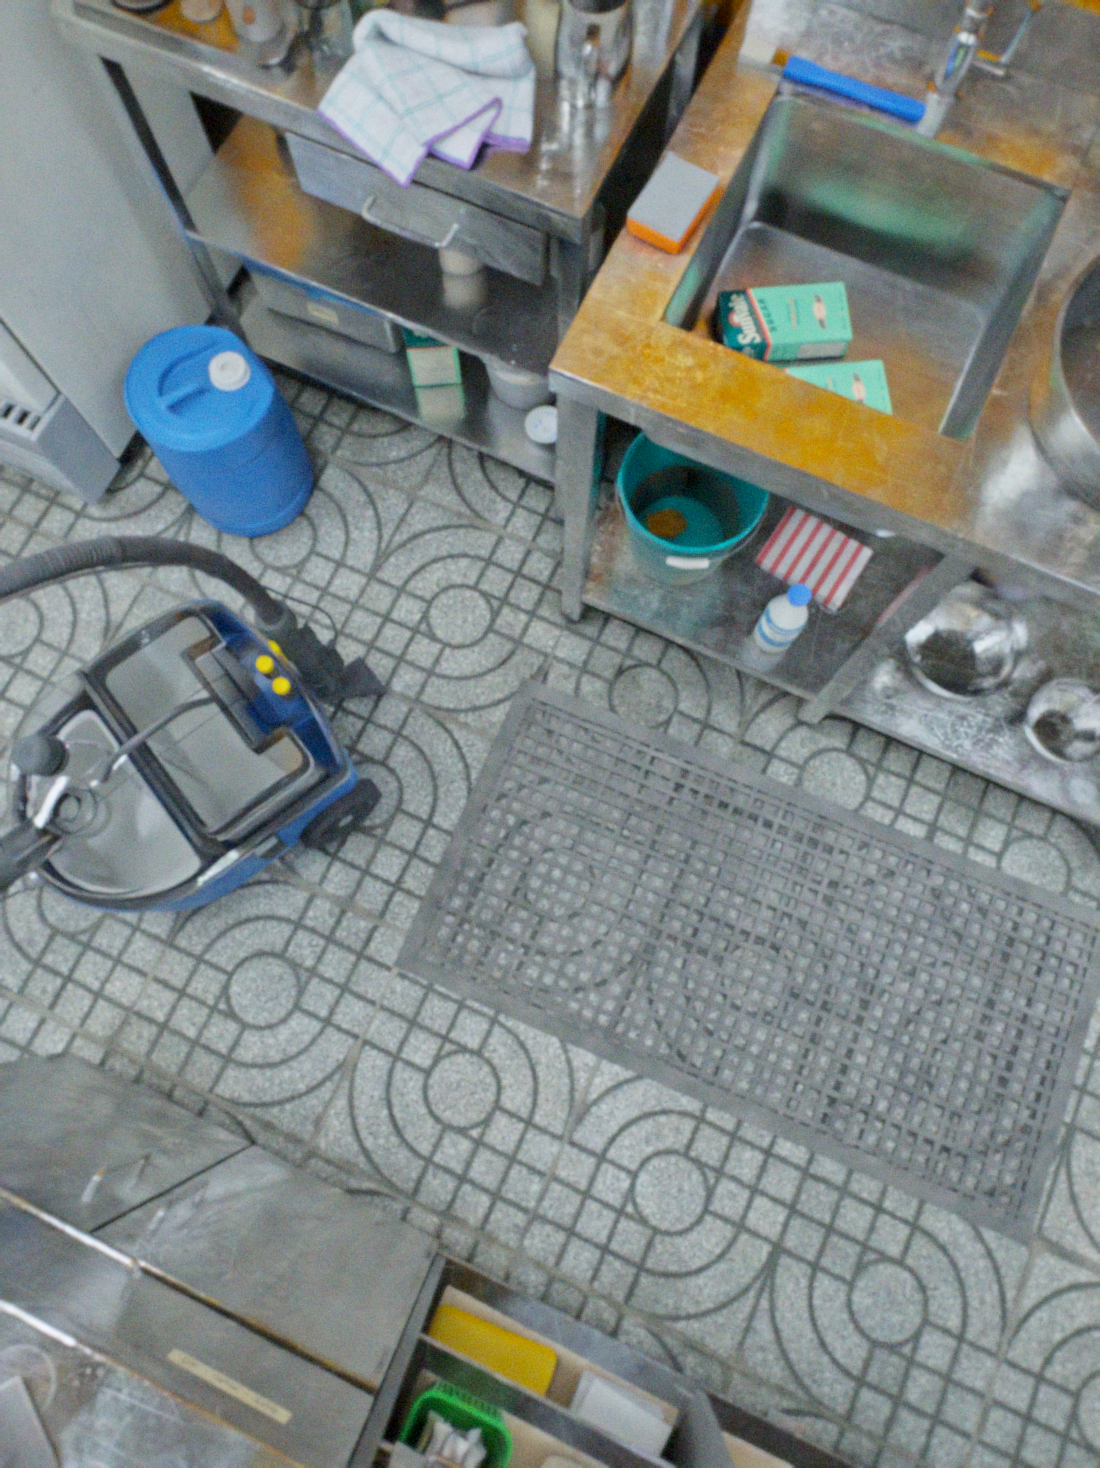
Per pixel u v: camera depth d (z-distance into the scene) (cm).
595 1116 172.6
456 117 117.2
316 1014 176.6
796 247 142.7
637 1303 165.4
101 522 199.9
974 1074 173.9
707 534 181.1
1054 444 106.1
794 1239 167.9
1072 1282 166.5
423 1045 175.4
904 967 178.4
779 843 184.5
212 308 181.2
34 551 198.3
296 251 160.7
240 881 170.4
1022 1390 162.5
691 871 182.4
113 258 170.4
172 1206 111.2
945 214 129.1
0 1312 82.1
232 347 173.6
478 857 183.6
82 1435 79.9
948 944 179.4
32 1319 82.0
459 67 120.7
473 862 182.6
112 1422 80.2
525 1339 152.8
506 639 194.2
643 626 179.4
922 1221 168.7
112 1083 156.2
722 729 189.9
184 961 178.7
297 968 178.5
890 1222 168.6
